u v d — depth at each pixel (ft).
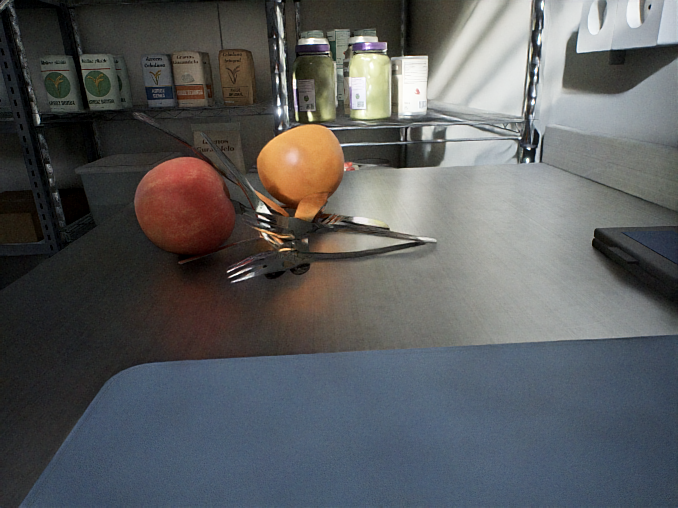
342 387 0.748
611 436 0.629
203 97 5.333
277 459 0.611
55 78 5.192
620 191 1.928
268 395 0.735
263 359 0.831
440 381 0.754
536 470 0.580
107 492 0.570
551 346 0.838
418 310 1.014
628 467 0.579
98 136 6.635
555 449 0.611
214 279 1.212
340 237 1.496
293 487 0.568
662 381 0.735
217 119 6.719
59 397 0.772
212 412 0.702
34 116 5.203
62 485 0.583
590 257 1.265
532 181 2.158
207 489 0.570
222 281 1.198
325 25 6.380
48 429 0.700
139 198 1.265
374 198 1.959
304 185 1.699
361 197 1.983
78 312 1.061
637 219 1.567
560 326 0.931
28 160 5.350
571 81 2.376
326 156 1.697
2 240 5.691
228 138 6.127
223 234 1.331
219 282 1.193
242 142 6.840
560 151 2.385
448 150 4.697
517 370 0.775
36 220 5.692
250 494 0.560
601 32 1.857
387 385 0.749
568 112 2.419
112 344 0.925
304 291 1.125
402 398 0.717
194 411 0.706
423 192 2.029
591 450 0.607
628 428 0.642
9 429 0.703
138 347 0.911
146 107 5.826
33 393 0.785
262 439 0.646
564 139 2.340
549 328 0.925
